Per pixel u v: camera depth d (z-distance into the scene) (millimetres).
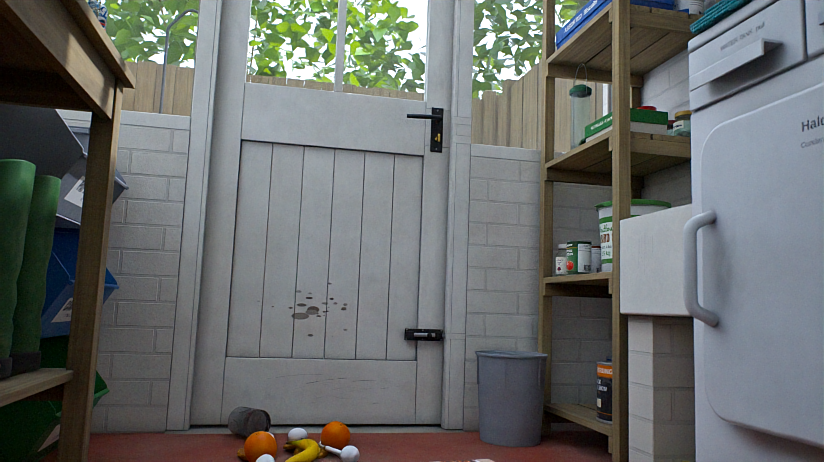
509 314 2072
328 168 2056
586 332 2123
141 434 1779
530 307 2090
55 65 995
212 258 1936
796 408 744
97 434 1757
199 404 1883
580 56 2043
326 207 2041
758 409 801
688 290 886
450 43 2183
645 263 1423
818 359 718
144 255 1850
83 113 1857
